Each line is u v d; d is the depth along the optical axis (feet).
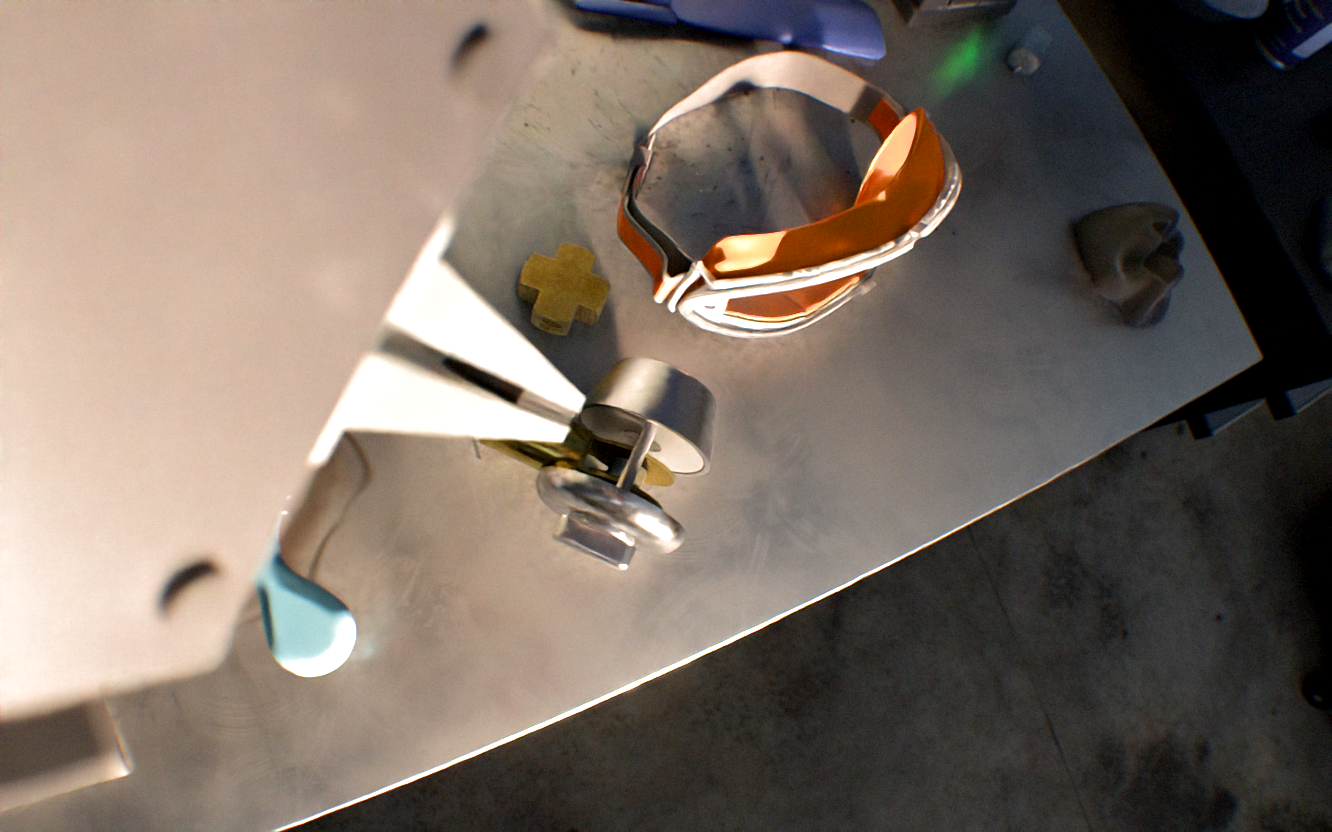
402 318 0.268
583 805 3.367
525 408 0.434
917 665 3.882
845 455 1.025
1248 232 1.413
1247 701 4.273
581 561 0.915
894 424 1.054
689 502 0.962
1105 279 1.170
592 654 0.887
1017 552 4.189
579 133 1.078
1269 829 4.062
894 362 1.082
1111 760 3.964
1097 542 4.327
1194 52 1.483
